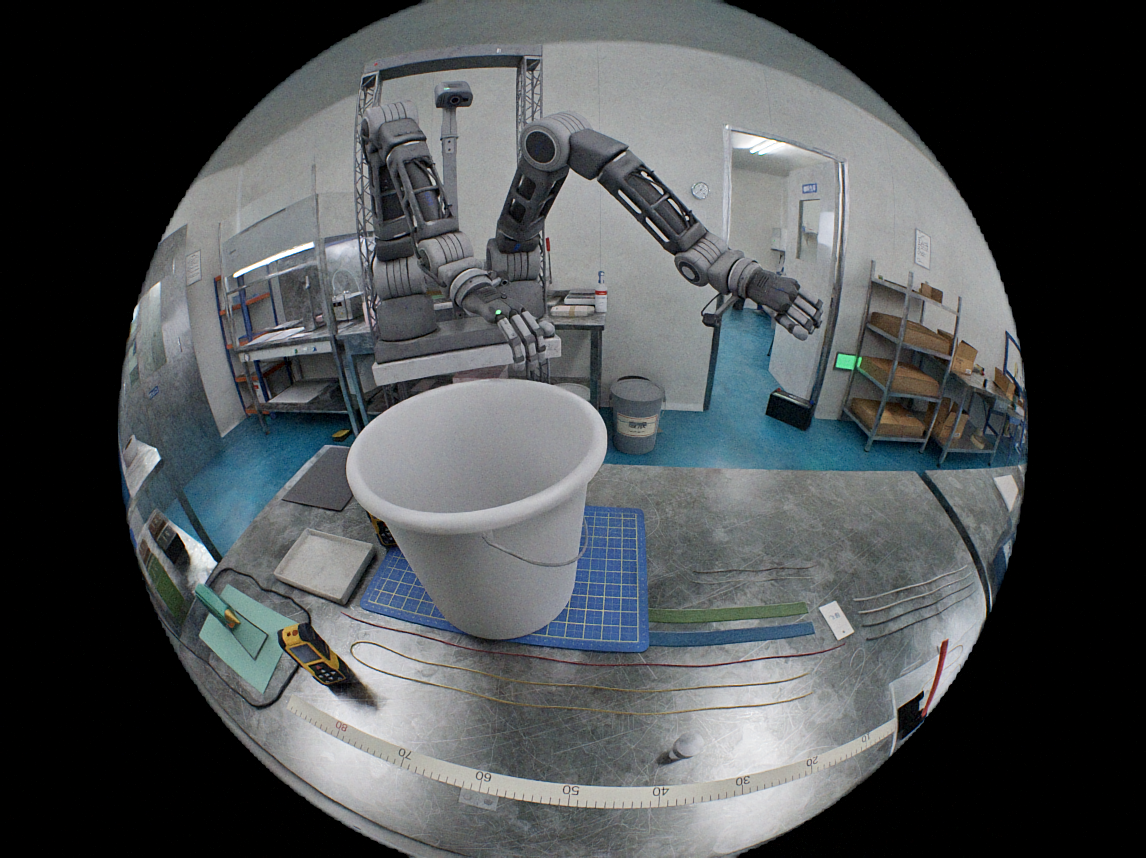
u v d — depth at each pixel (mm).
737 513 675
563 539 391
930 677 253
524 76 758
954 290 1786
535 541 352
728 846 155
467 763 299
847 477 748
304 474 779
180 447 1724
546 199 632
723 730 328
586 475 341
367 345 1957
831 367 2417
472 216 2186
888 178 1529
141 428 1195
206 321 2096
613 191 511
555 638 464
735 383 3183
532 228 690
